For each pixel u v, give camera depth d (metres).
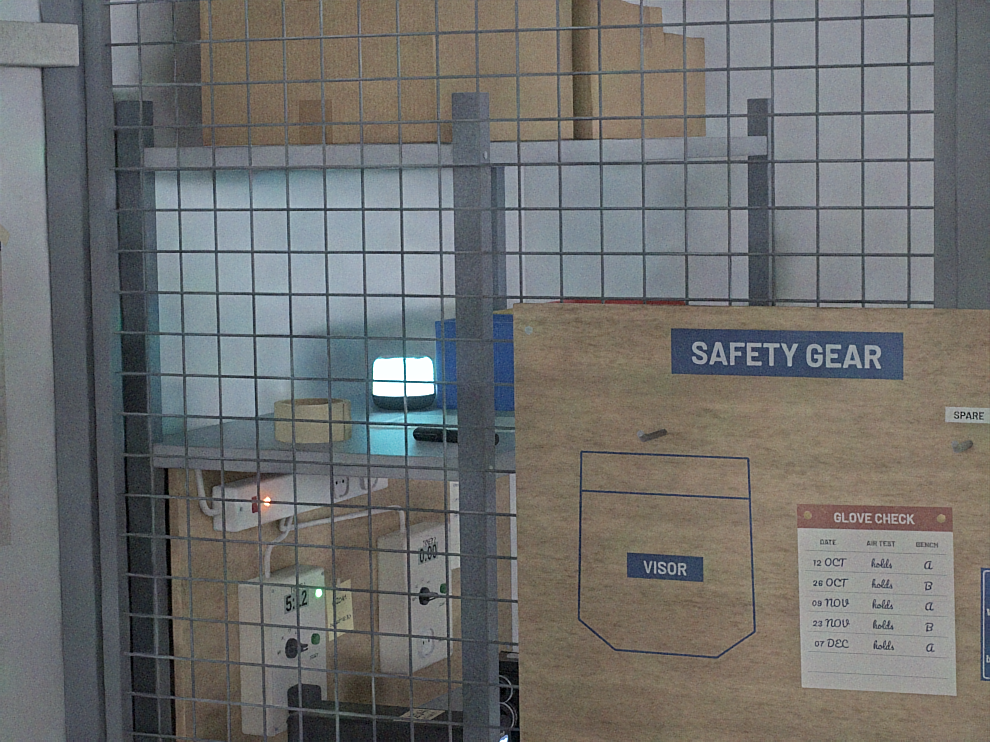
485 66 3.140
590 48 3.431
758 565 2.695
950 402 2.590
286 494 3.403
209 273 3.401
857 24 4.079
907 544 2.623
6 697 2.998
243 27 3.138
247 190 3.488
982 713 2.606
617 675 2.778
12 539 3.001
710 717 2.735
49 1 3.012
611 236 4.295
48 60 2.942
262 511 3.345
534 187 4.347
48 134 3.030
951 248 2.589
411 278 3.962
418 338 2.869
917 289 4.078
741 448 2.691
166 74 3.289
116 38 3.180
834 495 2.652
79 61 3.010
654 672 2.759
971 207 2.563
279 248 3.574
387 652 3.746
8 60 2.870
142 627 3.220
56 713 3.095
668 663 2.750
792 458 2.668
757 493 2.688
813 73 4.117
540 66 3.282
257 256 3.518
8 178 2.976
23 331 3.012
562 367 2.771
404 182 3.931
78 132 3.013
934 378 2.594
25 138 3.006
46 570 3.068
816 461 2.657
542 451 2.791
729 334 2.684
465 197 2.969
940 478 2.602
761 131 3.940
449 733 2.905
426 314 4.014
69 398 3.054
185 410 3.015
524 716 2.831
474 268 2.973
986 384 2.572
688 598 2.733
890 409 2.617
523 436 2.799
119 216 3.176
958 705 2.616
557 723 2.814
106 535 3.065
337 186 3.729
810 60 4.118
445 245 4.072
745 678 2.714
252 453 3.128
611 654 2.778
